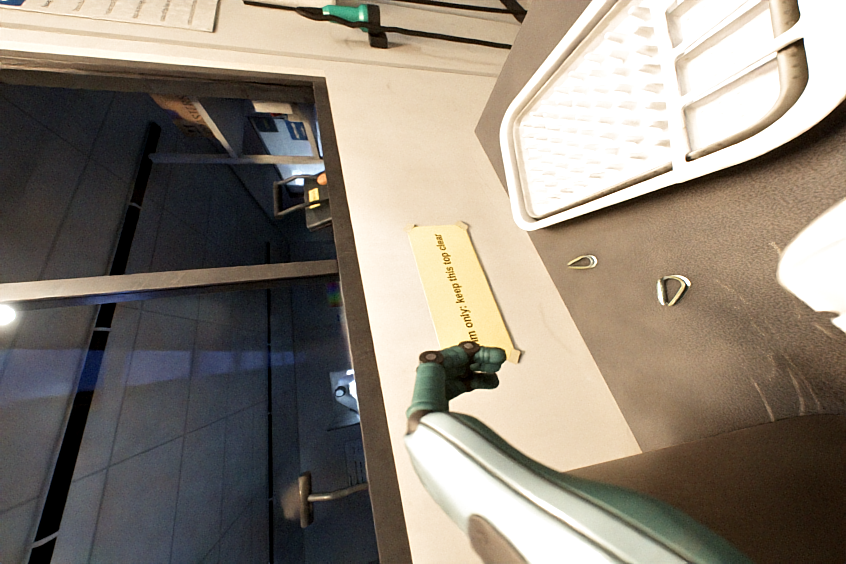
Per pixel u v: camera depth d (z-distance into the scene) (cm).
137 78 73.9
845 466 14.6
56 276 130.8
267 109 93.6
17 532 102.3
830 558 9.7
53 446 117.9
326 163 66.7
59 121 145.5
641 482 14.1
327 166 66.3
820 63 16.3
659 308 34.4
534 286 57.6
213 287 50.5
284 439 377.7
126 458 149.2
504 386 46.4
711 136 24.1
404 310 49.8
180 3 85.4
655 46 26.0
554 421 45.1
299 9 81.8
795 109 17.5
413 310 50.1
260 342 355.2
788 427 20.3
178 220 231.0
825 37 16.0
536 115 41.6
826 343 22.2
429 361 12.2
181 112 103.9
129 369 160.6
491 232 62.9
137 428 159.0
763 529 10.7
